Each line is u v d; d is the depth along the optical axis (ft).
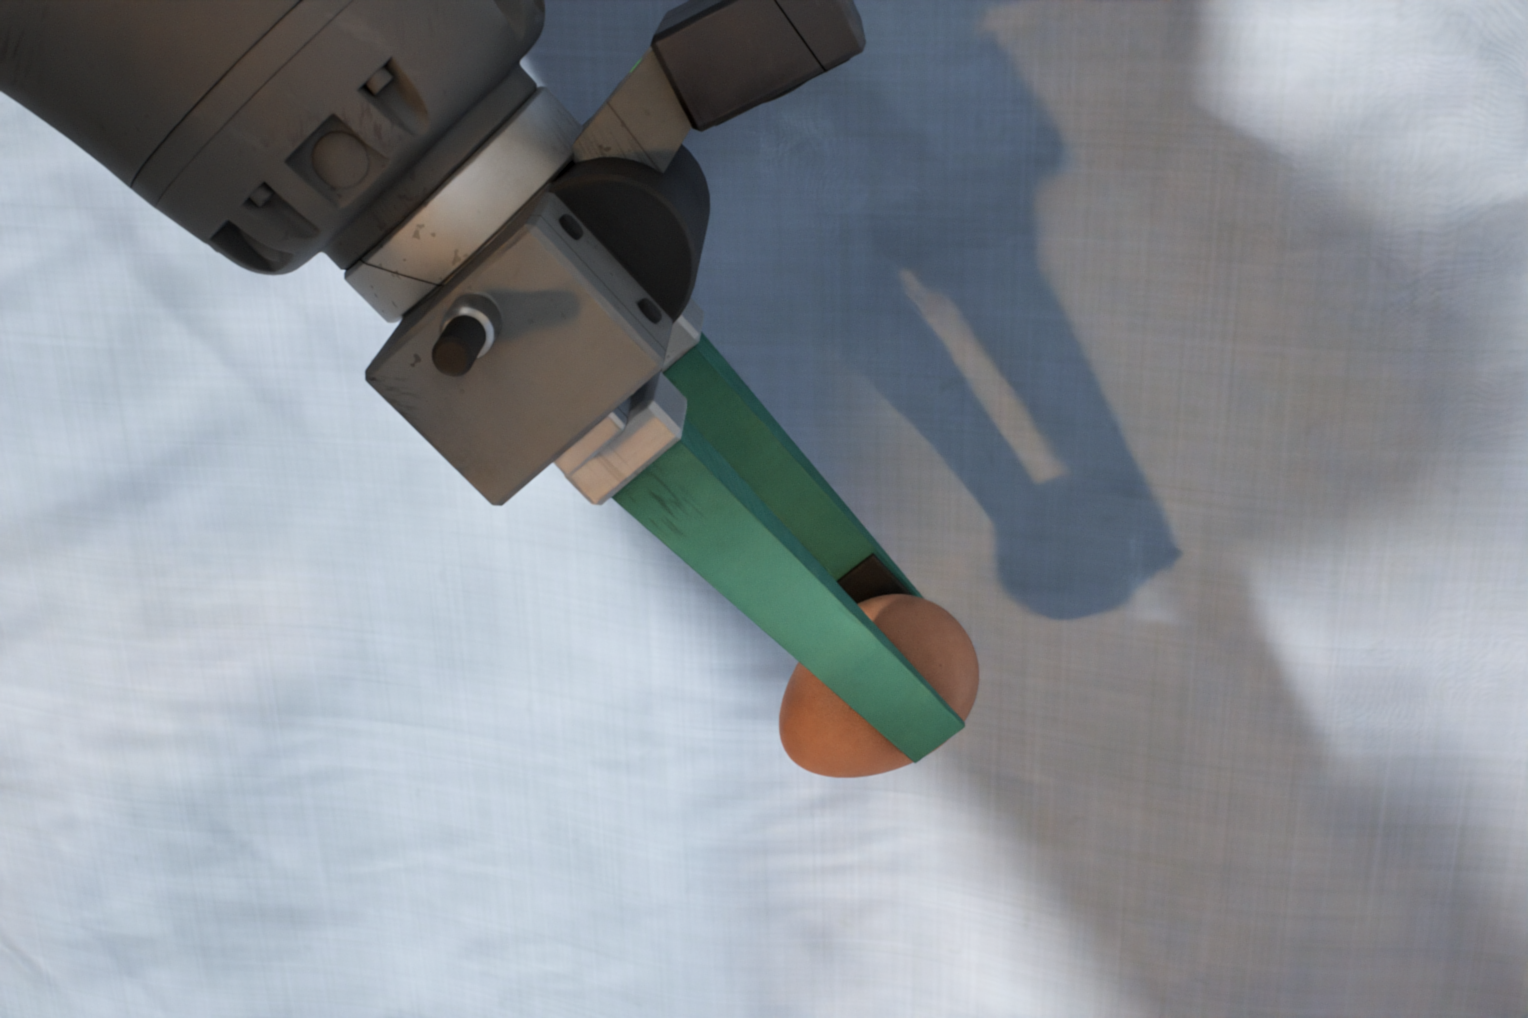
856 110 1.659
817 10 1.248
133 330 1.965
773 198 1.701
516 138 1.288
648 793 1.986
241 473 2.012
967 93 1.633
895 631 1.475
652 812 1.993
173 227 1.910
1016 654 1.826
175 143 1.209
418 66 1.204
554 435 1.238
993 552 1.795
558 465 1.253
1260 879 1.817
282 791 2.174
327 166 1.220
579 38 1.703
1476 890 1.797
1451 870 1.791
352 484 1.988
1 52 1.200
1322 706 1.731
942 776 1.913
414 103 1.217
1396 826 1.775
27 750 2.245
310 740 2.139
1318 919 1.824
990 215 1.669
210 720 2.146
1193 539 1.709
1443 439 1.615
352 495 1.994
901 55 1.633
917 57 1.630
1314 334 1.599
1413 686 1.714
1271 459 1.653
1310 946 1.837
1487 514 1.640
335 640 2.076
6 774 2.275
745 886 2.002
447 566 1.994
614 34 1.685
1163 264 1.630
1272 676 1.731
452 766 2.096
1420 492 1.637
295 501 2.014
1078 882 1.890
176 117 1.194
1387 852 1.787
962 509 1.789
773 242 1.718
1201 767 1.790
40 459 2.062
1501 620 1.680
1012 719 1.855
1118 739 1.814
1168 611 1.745
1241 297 1.611
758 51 1.260
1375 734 1.736
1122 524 1.733
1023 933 1.941
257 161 1.207
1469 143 1.513
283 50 1.171
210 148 1.205
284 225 1.249
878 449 1.787
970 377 1.735
